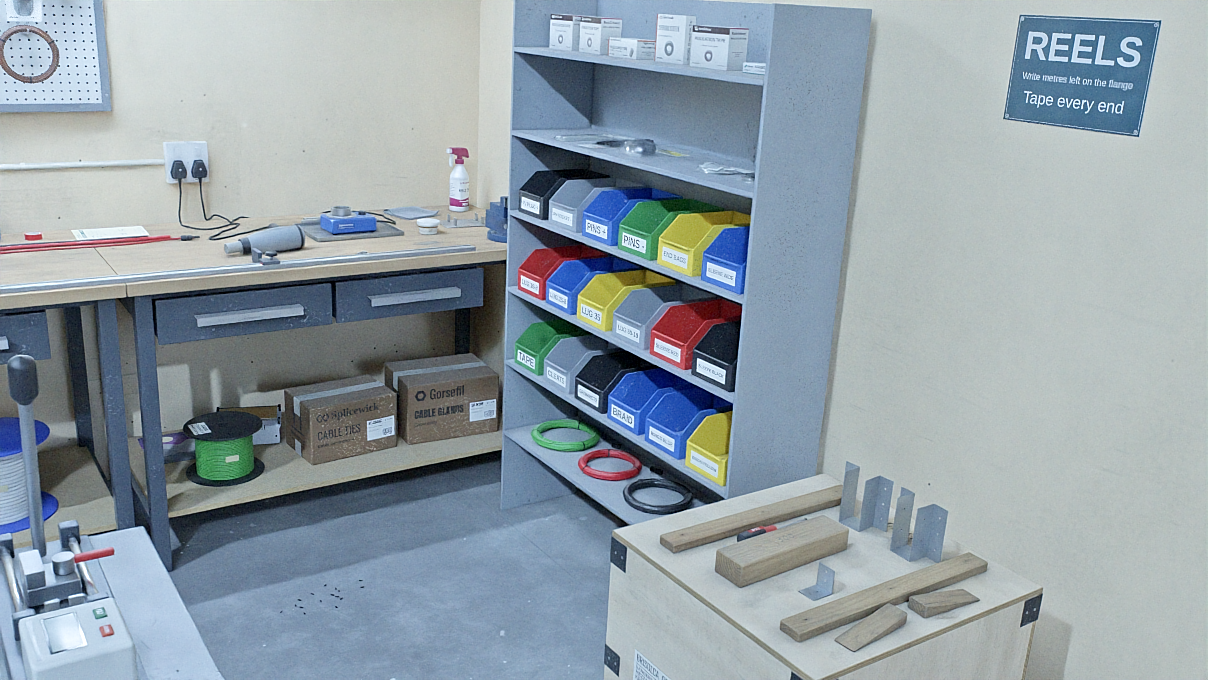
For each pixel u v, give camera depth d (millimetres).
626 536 2233
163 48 3478
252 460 3468
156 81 3494
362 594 3142
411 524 3568
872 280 2603
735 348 2791
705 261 2626
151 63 3471
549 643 2954
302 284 3422
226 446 3363
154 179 3574
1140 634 2137
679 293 3104
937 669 1989
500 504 3742
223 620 2978
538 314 3550
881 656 1874
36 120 3334
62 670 1124
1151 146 1994
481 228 3785
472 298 3511
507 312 3480
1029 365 2270
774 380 2622
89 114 3412
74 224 3477
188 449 3613
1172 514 2051
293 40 3699
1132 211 2040
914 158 2451
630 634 2250
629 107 3275
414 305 3400
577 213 3088
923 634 1937
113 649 1149
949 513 2497
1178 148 1953
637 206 2927
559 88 3355
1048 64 2144
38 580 1311
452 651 2895
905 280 2518
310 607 3063
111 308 2903
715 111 2946
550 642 2959
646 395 3144
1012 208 2256
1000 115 2251
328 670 2786
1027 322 2260
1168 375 2023
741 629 1935
